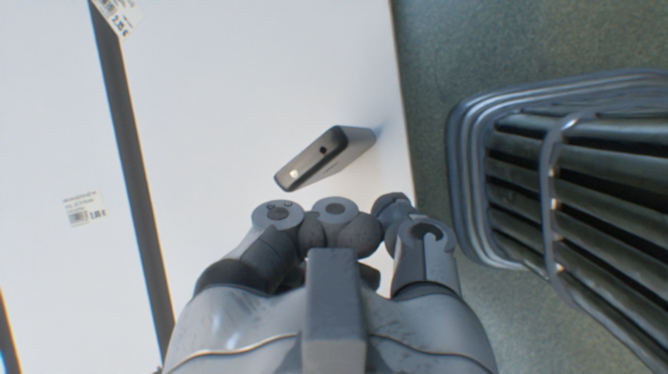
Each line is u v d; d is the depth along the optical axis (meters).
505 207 0.802
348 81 0.332
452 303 0.121
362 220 0.159
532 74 1.013
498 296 1.118
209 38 0.359
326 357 0.084
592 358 1.076
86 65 0.399
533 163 0.640
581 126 0.486
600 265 0.430
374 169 0.337
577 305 0.550
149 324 0.428
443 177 1.110
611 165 0.379
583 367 1.086
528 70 1.014
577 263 0.472
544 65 1.003
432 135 1.101
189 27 0.363
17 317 0.481
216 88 0.365
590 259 0.452
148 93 0.385
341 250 0.106
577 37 0.975
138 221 0.411
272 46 0.345
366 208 0.344
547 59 0.999
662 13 0.923
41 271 0.459
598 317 0.449
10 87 0.430
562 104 0.744
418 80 1.090
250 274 0.132
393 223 0.183
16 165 0.445
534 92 0.856
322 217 0.159
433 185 1.121
